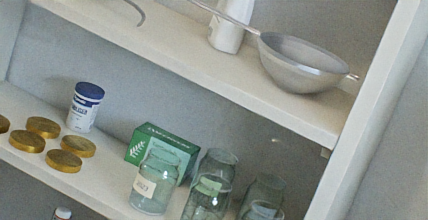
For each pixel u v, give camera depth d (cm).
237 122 190.1
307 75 160.2
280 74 174.6
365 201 183.3
